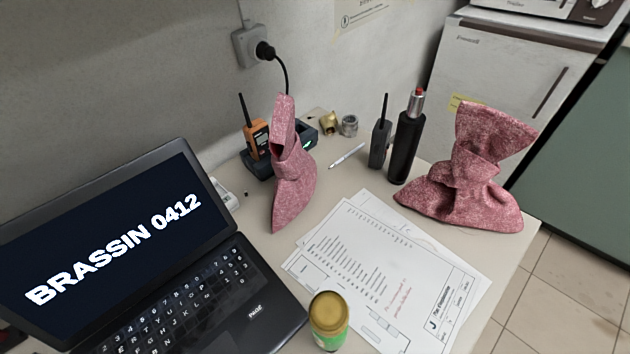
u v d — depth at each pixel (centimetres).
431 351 40.3
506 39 96.9
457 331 41.8
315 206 60.4
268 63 67.3
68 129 45.7
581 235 114.1
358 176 65.6
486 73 107.7
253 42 56.4
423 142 149.9
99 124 48.5
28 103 40.7
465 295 45.2
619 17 94.4
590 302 108.2
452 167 47.9
